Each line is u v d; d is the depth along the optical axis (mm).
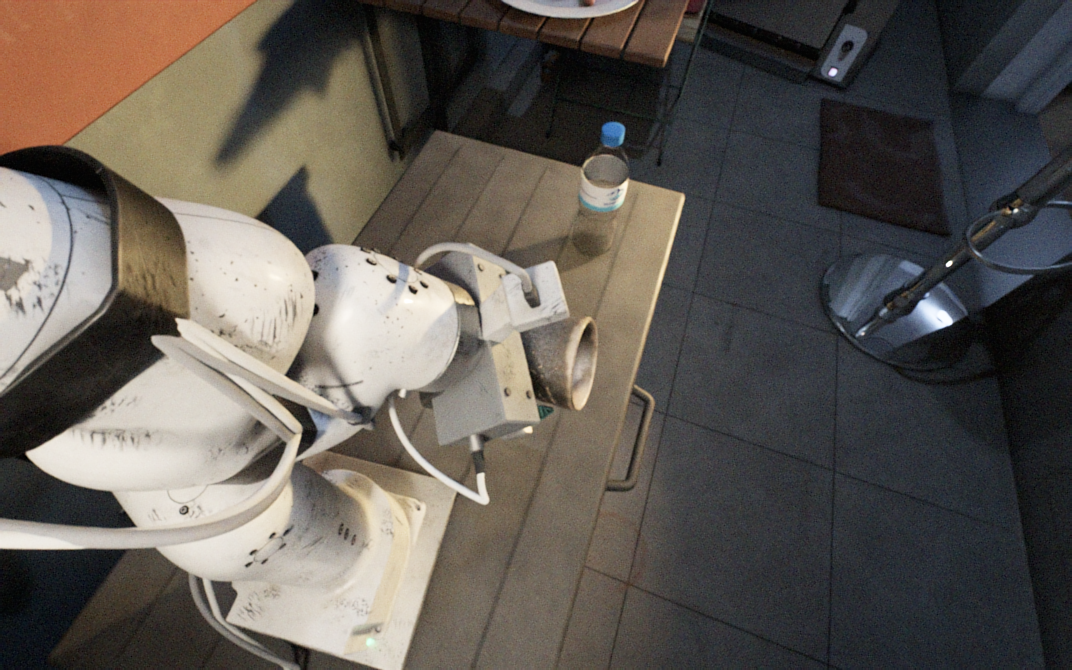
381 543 424
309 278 201
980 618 961
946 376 1243
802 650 929
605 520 1047
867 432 1161
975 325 1327
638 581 986
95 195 144
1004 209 1011
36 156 148
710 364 1251
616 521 1046
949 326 1301
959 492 1090
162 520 242
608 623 947
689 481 1094
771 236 1488
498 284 366
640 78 1787
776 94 1876
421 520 500
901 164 1659
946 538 1038
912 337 1278
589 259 706
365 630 429
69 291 124
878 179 1620
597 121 1772
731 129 1759
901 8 2246
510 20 731
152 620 464
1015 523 1057
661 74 1936
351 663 448
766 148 1706
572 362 386
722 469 1109
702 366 1248
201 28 464
